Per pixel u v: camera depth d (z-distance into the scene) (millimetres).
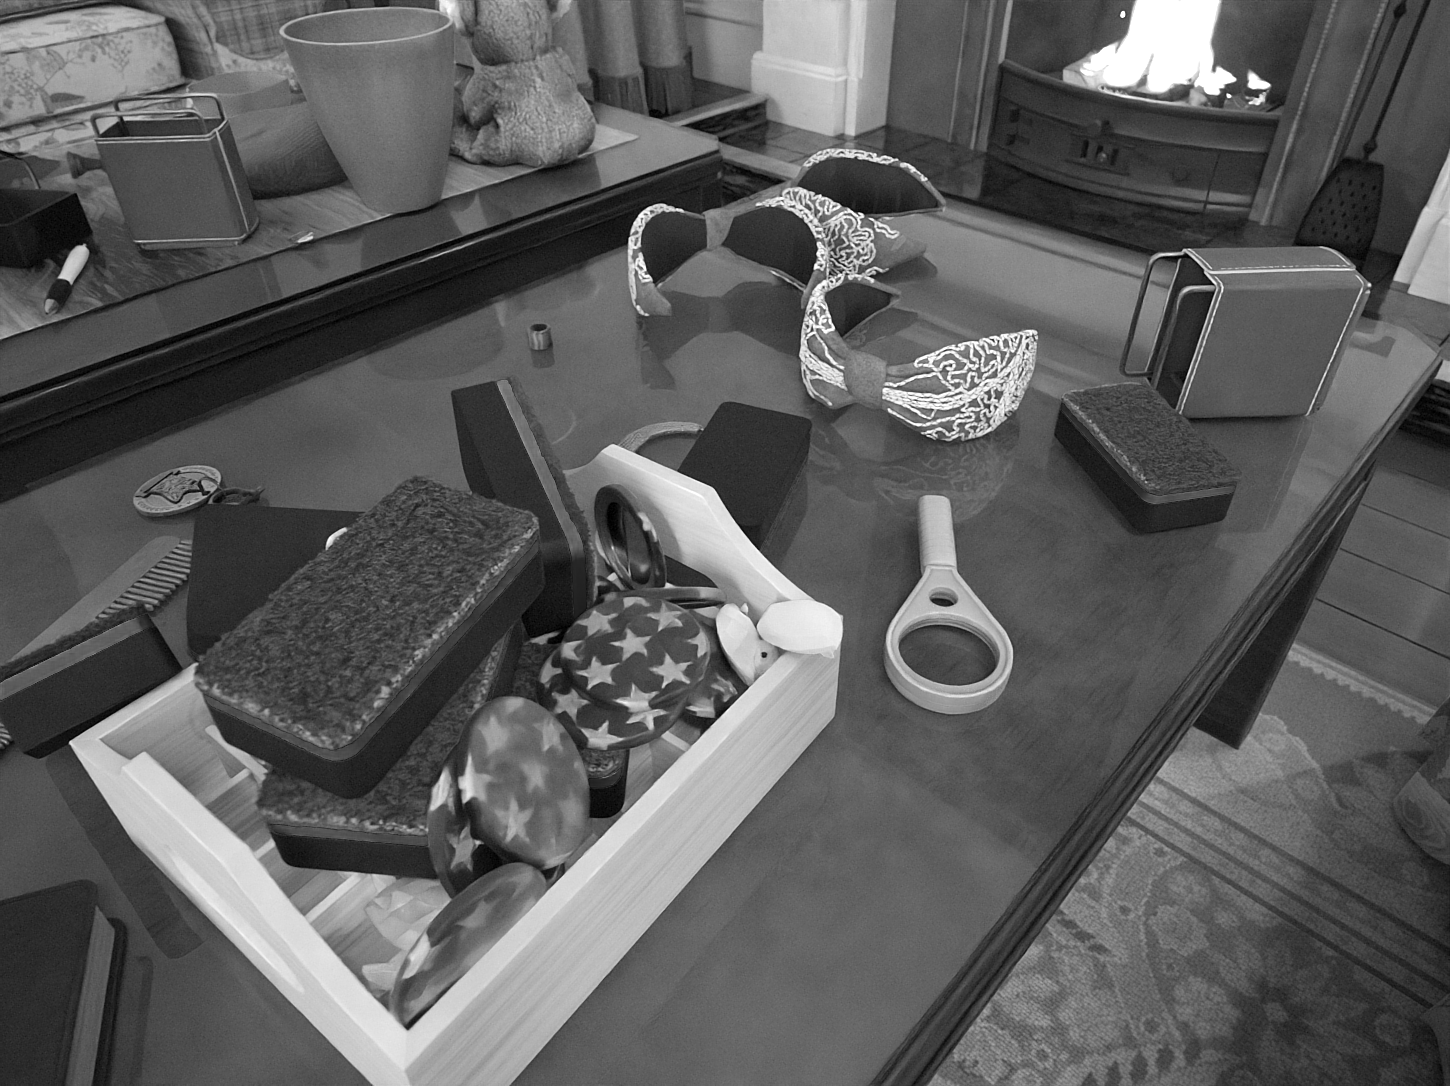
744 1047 347
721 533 427
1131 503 562
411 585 328
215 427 667
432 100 888
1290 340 615
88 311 808
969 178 2270
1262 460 627
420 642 309
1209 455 567
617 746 354
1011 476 615
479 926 290
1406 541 1256
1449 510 1306
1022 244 899
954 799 428
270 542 401
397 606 321
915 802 427
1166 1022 781
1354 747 993
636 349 748
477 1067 309
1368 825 921
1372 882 875
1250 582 536
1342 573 1209
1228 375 630
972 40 2319
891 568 548
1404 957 821
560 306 807
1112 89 2172
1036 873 400
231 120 1081
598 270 861
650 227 773
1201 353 619
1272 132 1979
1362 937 835
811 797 429
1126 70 2237
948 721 462
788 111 2584
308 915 339
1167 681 480
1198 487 547
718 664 414
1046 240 906
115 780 339
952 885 396
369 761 297
